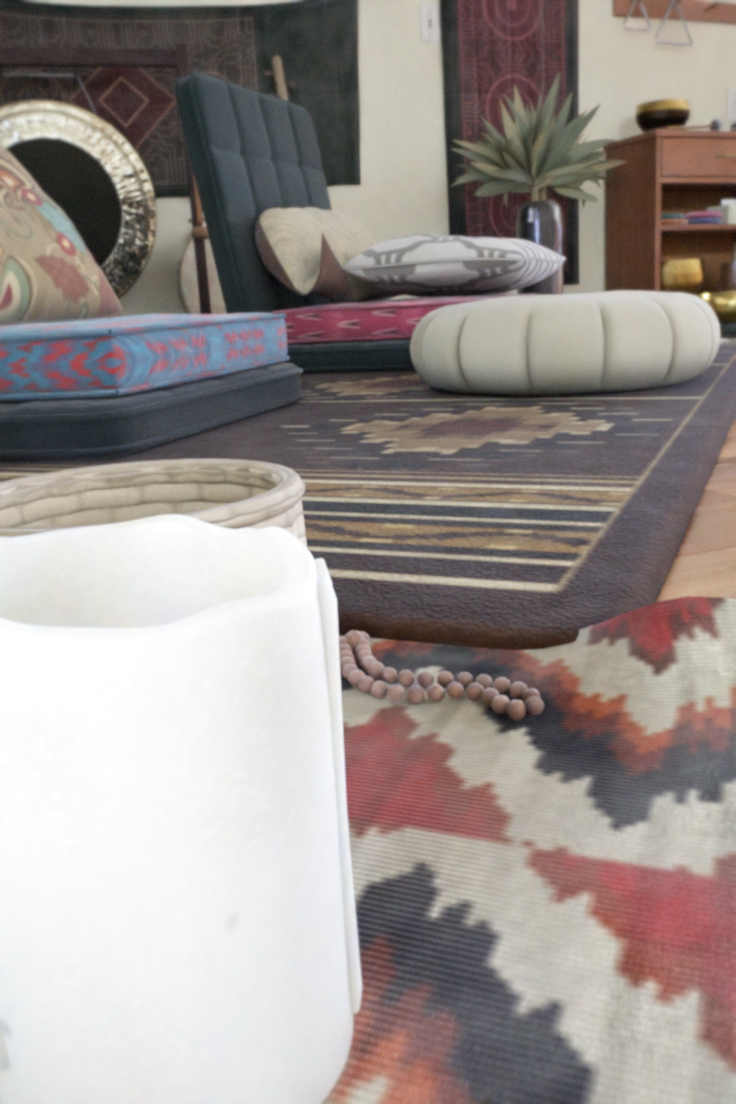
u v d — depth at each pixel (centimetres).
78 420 88.9
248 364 117.0
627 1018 18.8
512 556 49.6
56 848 13.6
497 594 43.6
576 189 311.2
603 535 52.7
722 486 68.1
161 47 286.0
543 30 326.5
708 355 124.0
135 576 19.6
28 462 92.4
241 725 14.1
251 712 14.2
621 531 53.3
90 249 277.7
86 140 269.7
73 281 123.7
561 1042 18.3
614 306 116.6
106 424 89.4
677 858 23.9
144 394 95.2
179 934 14.3
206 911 14.4
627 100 345.7
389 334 176.3
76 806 13.4
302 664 15.1
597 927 21.6
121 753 13.3
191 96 177.1
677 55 348.5
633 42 341.2
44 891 13.8
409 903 22.9
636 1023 18.6
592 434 88.7
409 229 328.5
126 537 19.5
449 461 78.8
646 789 27.3
